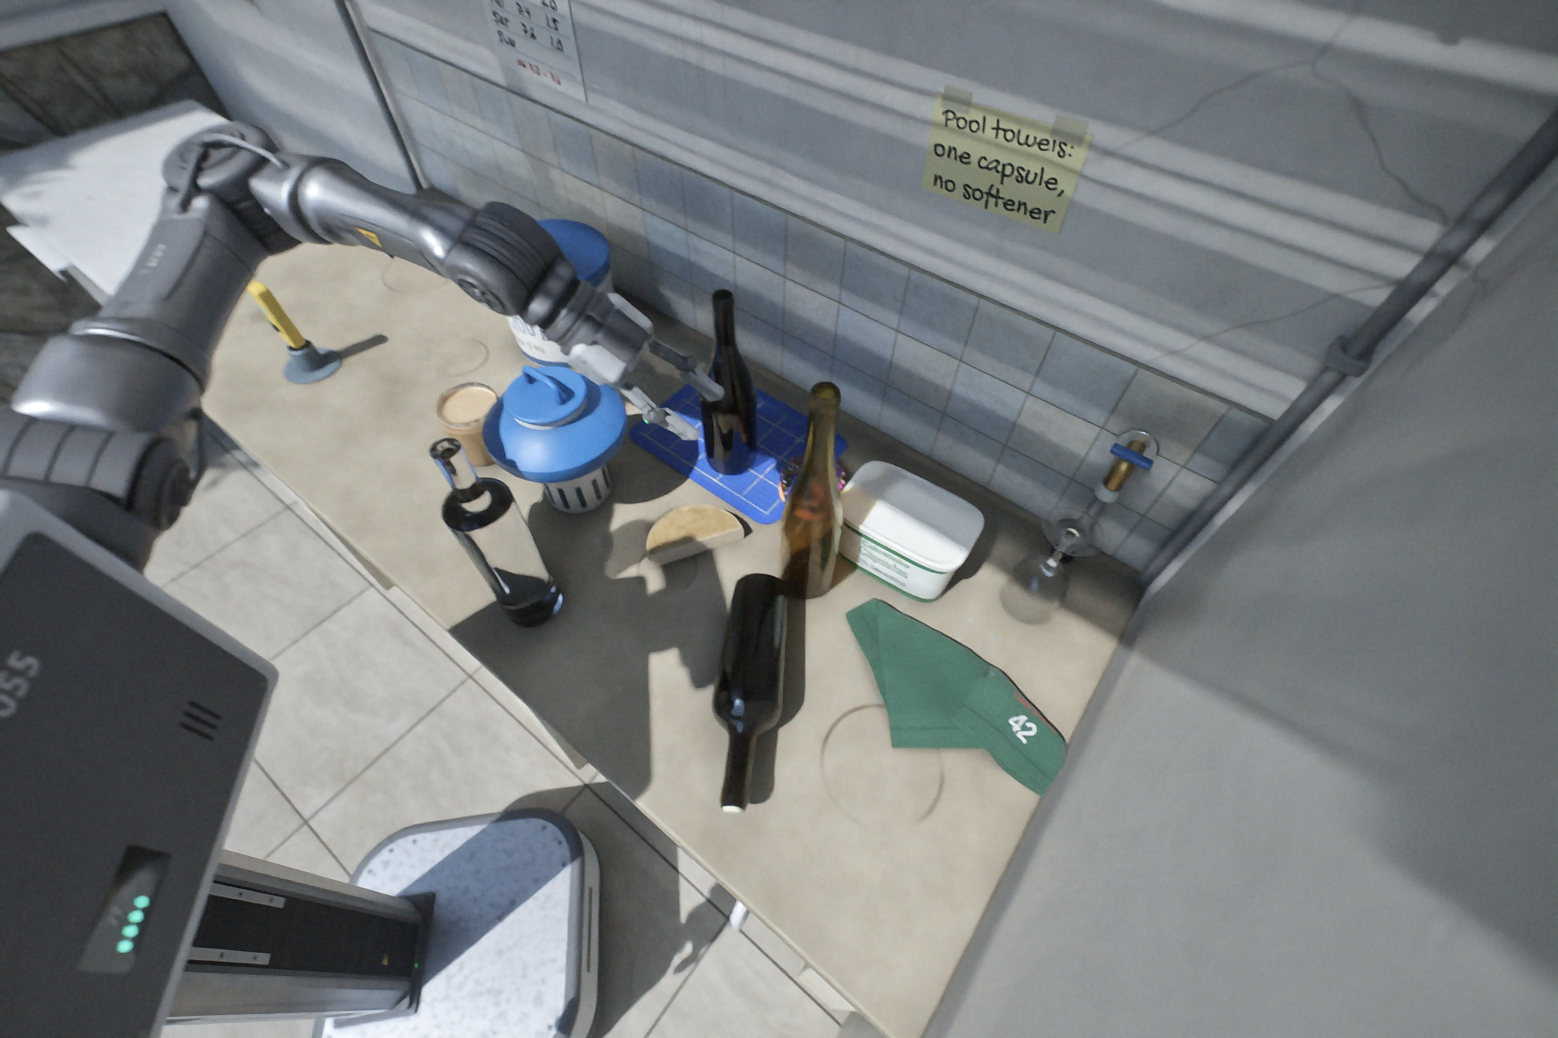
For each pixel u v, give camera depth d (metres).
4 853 0.356
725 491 1.000
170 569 1.925
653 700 0.807
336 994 0.947
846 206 0.859
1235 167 0.584
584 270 1.047
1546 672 0.225
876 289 0.904
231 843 1.508
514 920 1.210
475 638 0.850
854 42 0.719
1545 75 0.451
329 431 1.056
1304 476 0.611
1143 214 0.652
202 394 0.570
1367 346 0.582
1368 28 0.485
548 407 0.822
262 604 1.865
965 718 0.786
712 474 1.019
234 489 2.102
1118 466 0.789
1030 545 0.958
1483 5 0.448
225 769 0.512
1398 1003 0.203
